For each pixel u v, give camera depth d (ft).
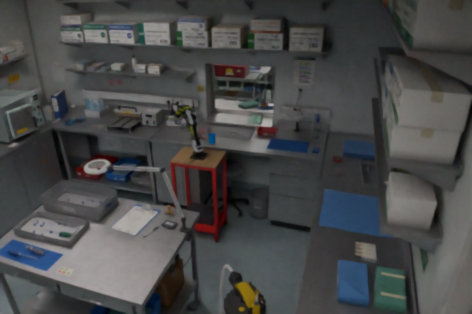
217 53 13.587
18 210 13.579
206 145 12.814
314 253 7.968
